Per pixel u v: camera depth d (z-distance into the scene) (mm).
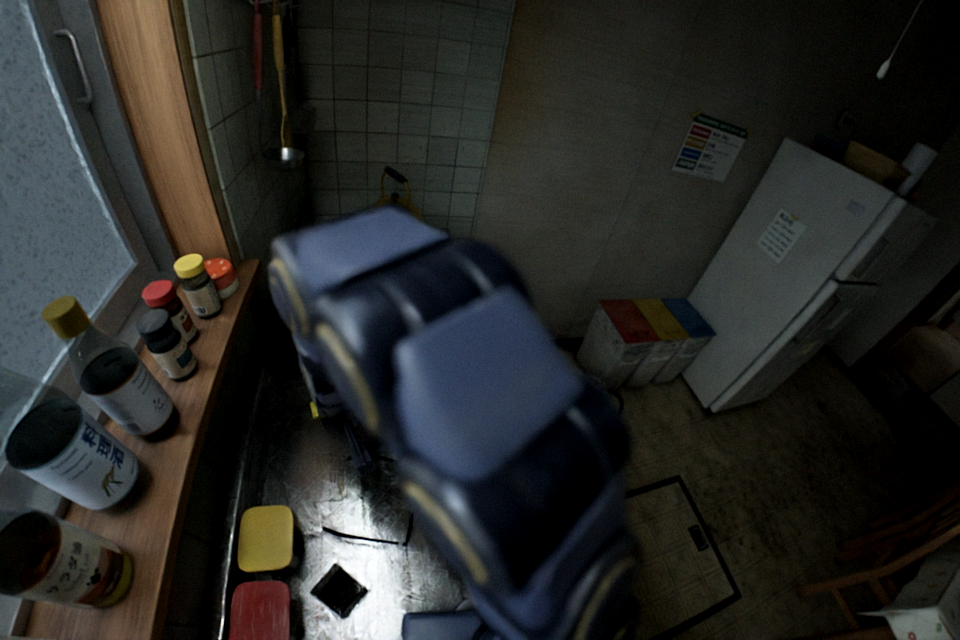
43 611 171
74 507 239
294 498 523
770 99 1168
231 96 467
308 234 121
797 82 1123
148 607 206
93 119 313
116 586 195
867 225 975
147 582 219
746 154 1349
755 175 1444
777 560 1198
